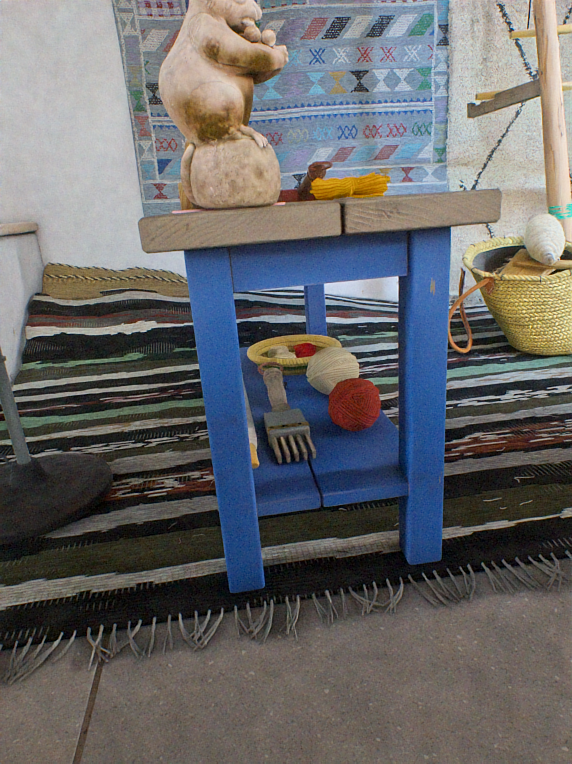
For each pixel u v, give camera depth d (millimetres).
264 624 605
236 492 606
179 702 518
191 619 621
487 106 1620
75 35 1787
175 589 664
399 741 465
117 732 494
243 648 575
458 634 571
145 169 1896
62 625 623
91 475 914
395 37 1903
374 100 1957
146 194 1920
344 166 2016
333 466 691
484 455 932
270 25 1826
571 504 774
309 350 1123
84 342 1681
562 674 516
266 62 505
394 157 2036
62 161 1903
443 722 479
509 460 908
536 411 1091
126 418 1232
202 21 483
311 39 1856
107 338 1698
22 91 1818
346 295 2207
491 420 1067
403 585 648
